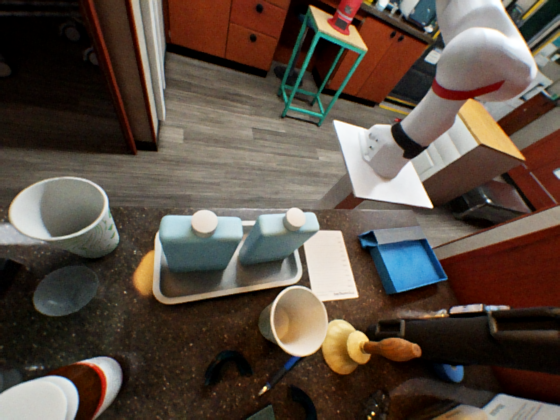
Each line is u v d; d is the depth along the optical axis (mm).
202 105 1820
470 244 1227
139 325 294
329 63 2478
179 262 286
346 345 335
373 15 1990
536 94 3689
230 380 302
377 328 371
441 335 273
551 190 3052
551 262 402
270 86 2334
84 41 1681
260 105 2111
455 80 467
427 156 1965
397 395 375
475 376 452
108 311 289
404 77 3123
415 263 526
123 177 1291
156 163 1412
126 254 328
